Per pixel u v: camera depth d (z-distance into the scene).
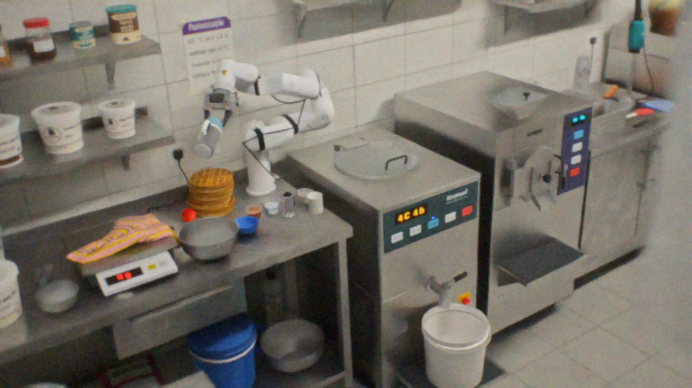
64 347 2.948
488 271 3.174
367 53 3.316
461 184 2.851
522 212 3.157
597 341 3.431
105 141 2.567
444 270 2.967
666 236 0.372
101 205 2.834
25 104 2.548
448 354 2.799
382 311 2.838
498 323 3.334
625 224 3.719
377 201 2.703
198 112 2.936
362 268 2.868
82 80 2.632
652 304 0.392
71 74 2.603
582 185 3.337
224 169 2.897
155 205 2.933
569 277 3.542
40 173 2.379
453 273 3.006
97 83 2.666
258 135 2.814
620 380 3.176
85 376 3.048
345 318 2.908
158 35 2.735
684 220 0.361
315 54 3.159
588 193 3.437
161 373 3.045
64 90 2.608
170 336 2.428
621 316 3.603
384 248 2.722
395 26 3.355
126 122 2.566
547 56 4.023
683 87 0.342
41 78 2.549
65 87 2.606
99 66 2.649
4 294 2.173
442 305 2.886
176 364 3.095
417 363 3.052
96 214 2.803
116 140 2.572
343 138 3.315
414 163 2.987
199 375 1.969
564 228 3.378
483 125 2.976
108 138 2.594
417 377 2.971
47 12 2.488
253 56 2.992
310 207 2.816
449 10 3.508
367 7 3.231
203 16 2.811
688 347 0.379
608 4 4.171
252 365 2.921
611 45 4.207
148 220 2.609
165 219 2.835
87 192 2.784
